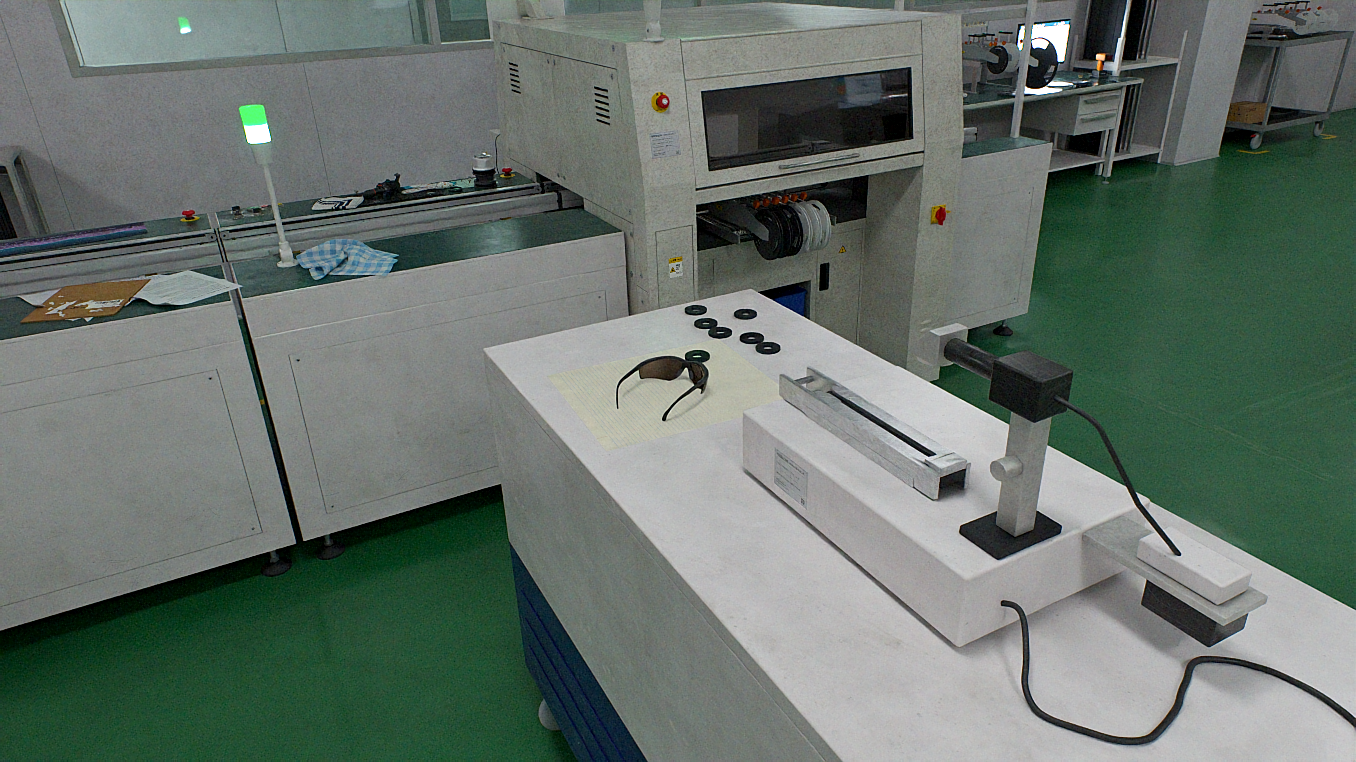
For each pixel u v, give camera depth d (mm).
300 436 2661
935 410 1323
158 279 2605
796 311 3622
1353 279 4849
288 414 2621
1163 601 985
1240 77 8147
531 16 3647
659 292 2910
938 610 1034
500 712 2282
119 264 2806
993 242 3996
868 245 3631
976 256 3977
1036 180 3981
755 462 1343
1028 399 940
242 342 2488
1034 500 1011
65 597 2515
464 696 2335
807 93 3359
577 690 1807
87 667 2484
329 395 2658
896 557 1082
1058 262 5253
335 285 2550
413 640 2530
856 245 3633
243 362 2508
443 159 5033
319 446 2700
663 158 2758
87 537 2485
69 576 2500
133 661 2497
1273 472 3180
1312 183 6626
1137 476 3179
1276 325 4332
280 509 2714
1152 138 7382
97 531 2491
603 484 1370
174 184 4462
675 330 1909
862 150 3102
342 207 3267
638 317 1982
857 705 961
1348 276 4892
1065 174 7138
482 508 3116
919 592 1058
